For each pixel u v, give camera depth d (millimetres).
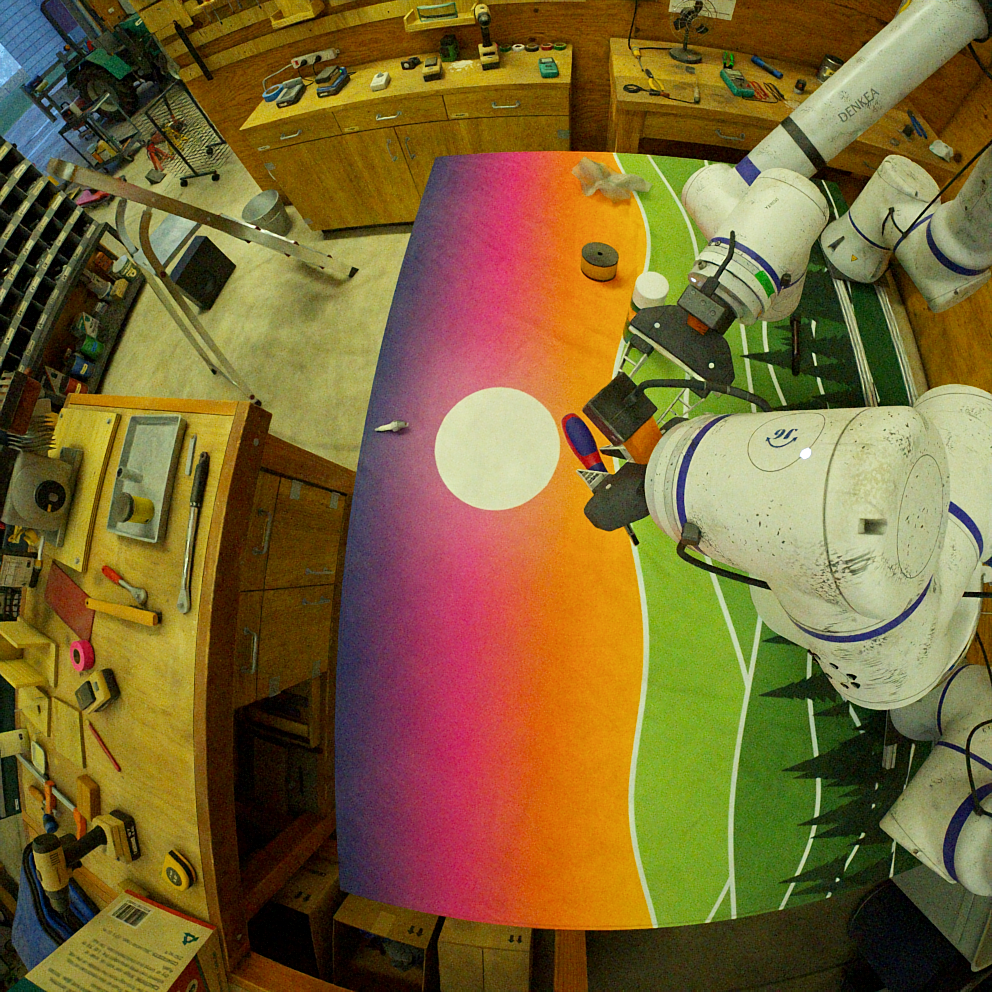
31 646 503
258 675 772
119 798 449
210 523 686
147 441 751
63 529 650
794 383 795
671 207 972
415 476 760
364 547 716
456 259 933
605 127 1828
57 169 640
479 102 1376
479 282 906
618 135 1349
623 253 920
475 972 562
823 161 420
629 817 529
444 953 588
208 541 673
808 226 360
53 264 1567
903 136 1140
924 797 321
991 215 409
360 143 1539
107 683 529
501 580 691
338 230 2179
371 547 715
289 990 321
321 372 1857
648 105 1165
